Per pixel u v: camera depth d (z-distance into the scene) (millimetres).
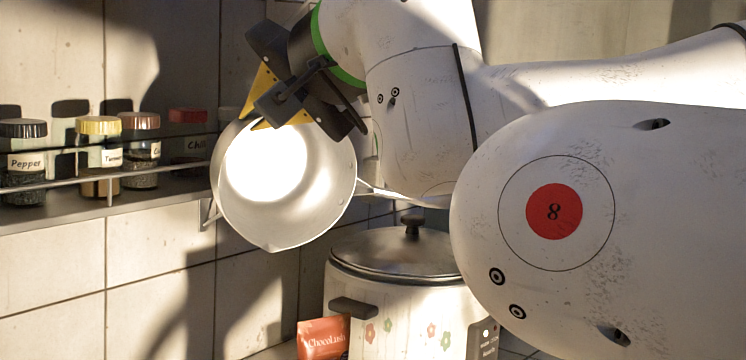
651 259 331
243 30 1308
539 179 356
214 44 1265
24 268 1072
